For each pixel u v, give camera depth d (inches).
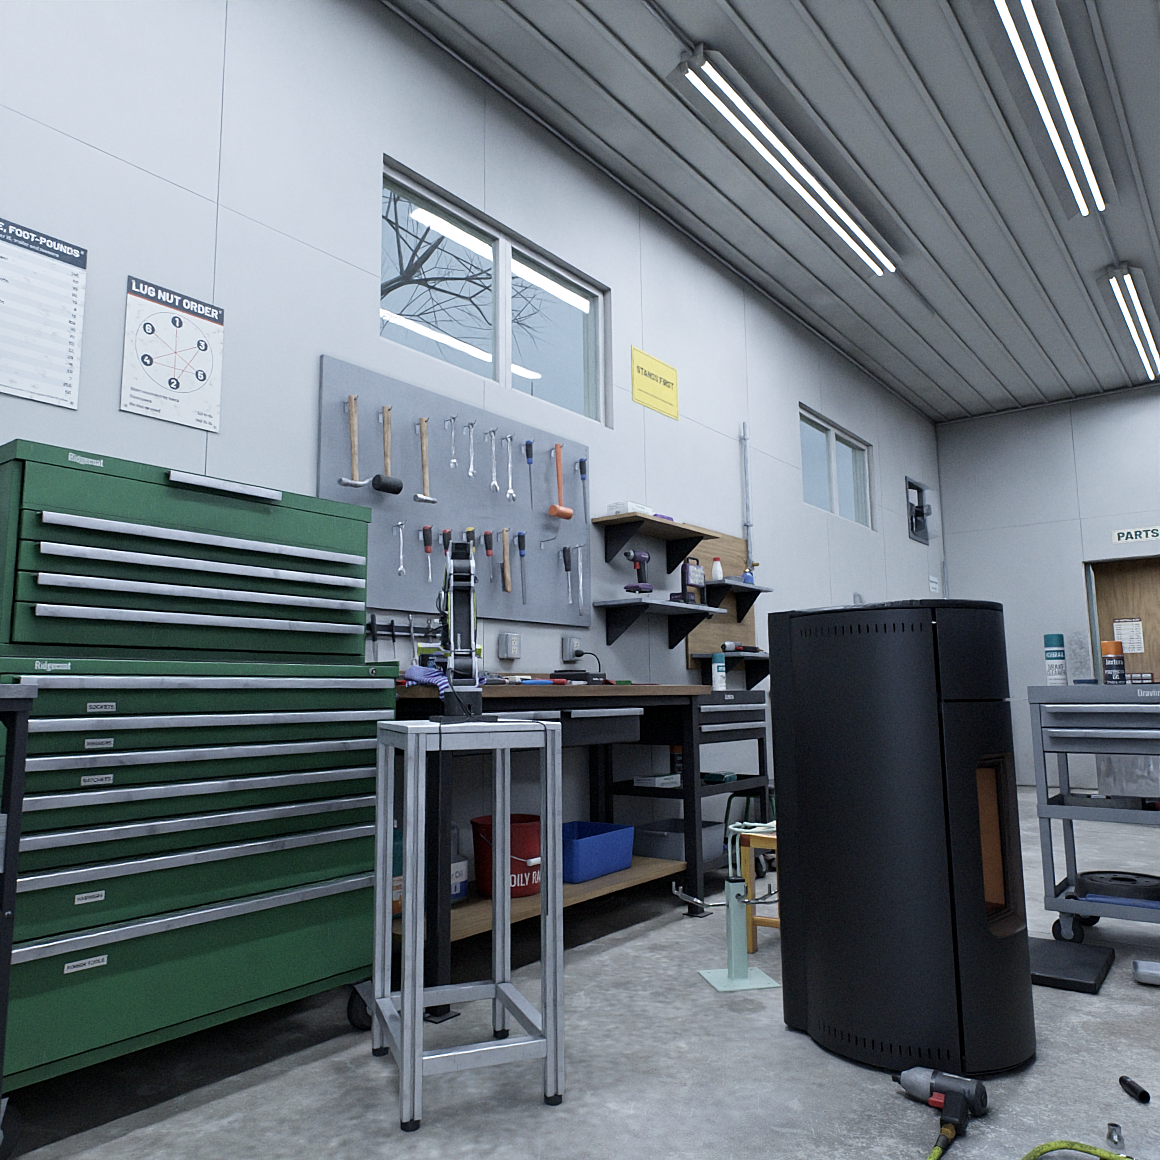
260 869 84.67
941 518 357.51
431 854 101.07
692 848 144.02
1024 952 85.71
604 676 147.20
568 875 130.12
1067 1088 79.34
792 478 244.30
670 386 196.53
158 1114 76.37
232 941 81.80
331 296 124.97
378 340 131.07
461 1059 74.96
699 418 205.86
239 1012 82.29
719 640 202.13
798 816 94.29
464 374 144.91
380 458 128.22
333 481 121.29
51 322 94.91
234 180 114.37
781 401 243.24
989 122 170.81
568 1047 89.87
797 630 94.83
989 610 88.66
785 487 240.11
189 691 80.76
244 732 84.67
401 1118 73.05
